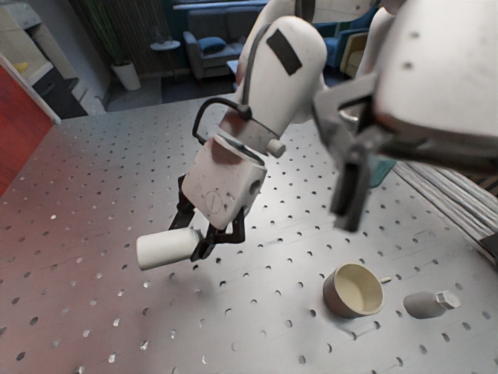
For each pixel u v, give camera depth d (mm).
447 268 388
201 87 2987
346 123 694
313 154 636
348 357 302
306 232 447
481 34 89
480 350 304
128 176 583
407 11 107
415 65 96
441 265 392
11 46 1080
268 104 190
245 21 2957
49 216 490
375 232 444
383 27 507
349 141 111
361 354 304
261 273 388
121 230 460
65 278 389
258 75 187
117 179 575
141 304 356
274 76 183
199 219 476
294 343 314
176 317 341
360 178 99
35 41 1269
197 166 247
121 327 333
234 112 201
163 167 607
